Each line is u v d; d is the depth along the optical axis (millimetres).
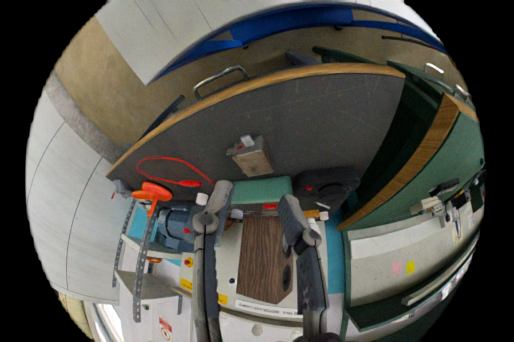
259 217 423
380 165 296
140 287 401
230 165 223
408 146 142
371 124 116
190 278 597
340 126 130
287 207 81
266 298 268
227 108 128
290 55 407
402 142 182
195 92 224
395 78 59
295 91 105
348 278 425
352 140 145
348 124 125
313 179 201
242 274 344
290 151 180
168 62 78
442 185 103
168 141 175
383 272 358
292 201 85
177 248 390
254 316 402
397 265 332
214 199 66
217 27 57
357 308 302
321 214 426
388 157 250
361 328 158
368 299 318
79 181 678
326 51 346
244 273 343
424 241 289
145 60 68
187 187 328
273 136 159
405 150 153
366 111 104
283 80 100
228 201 68
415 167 112
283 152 184
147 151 198
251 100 118
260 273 319
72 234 445
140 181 332
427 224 303
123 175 308
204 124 148
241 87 114
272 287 280
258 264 338
